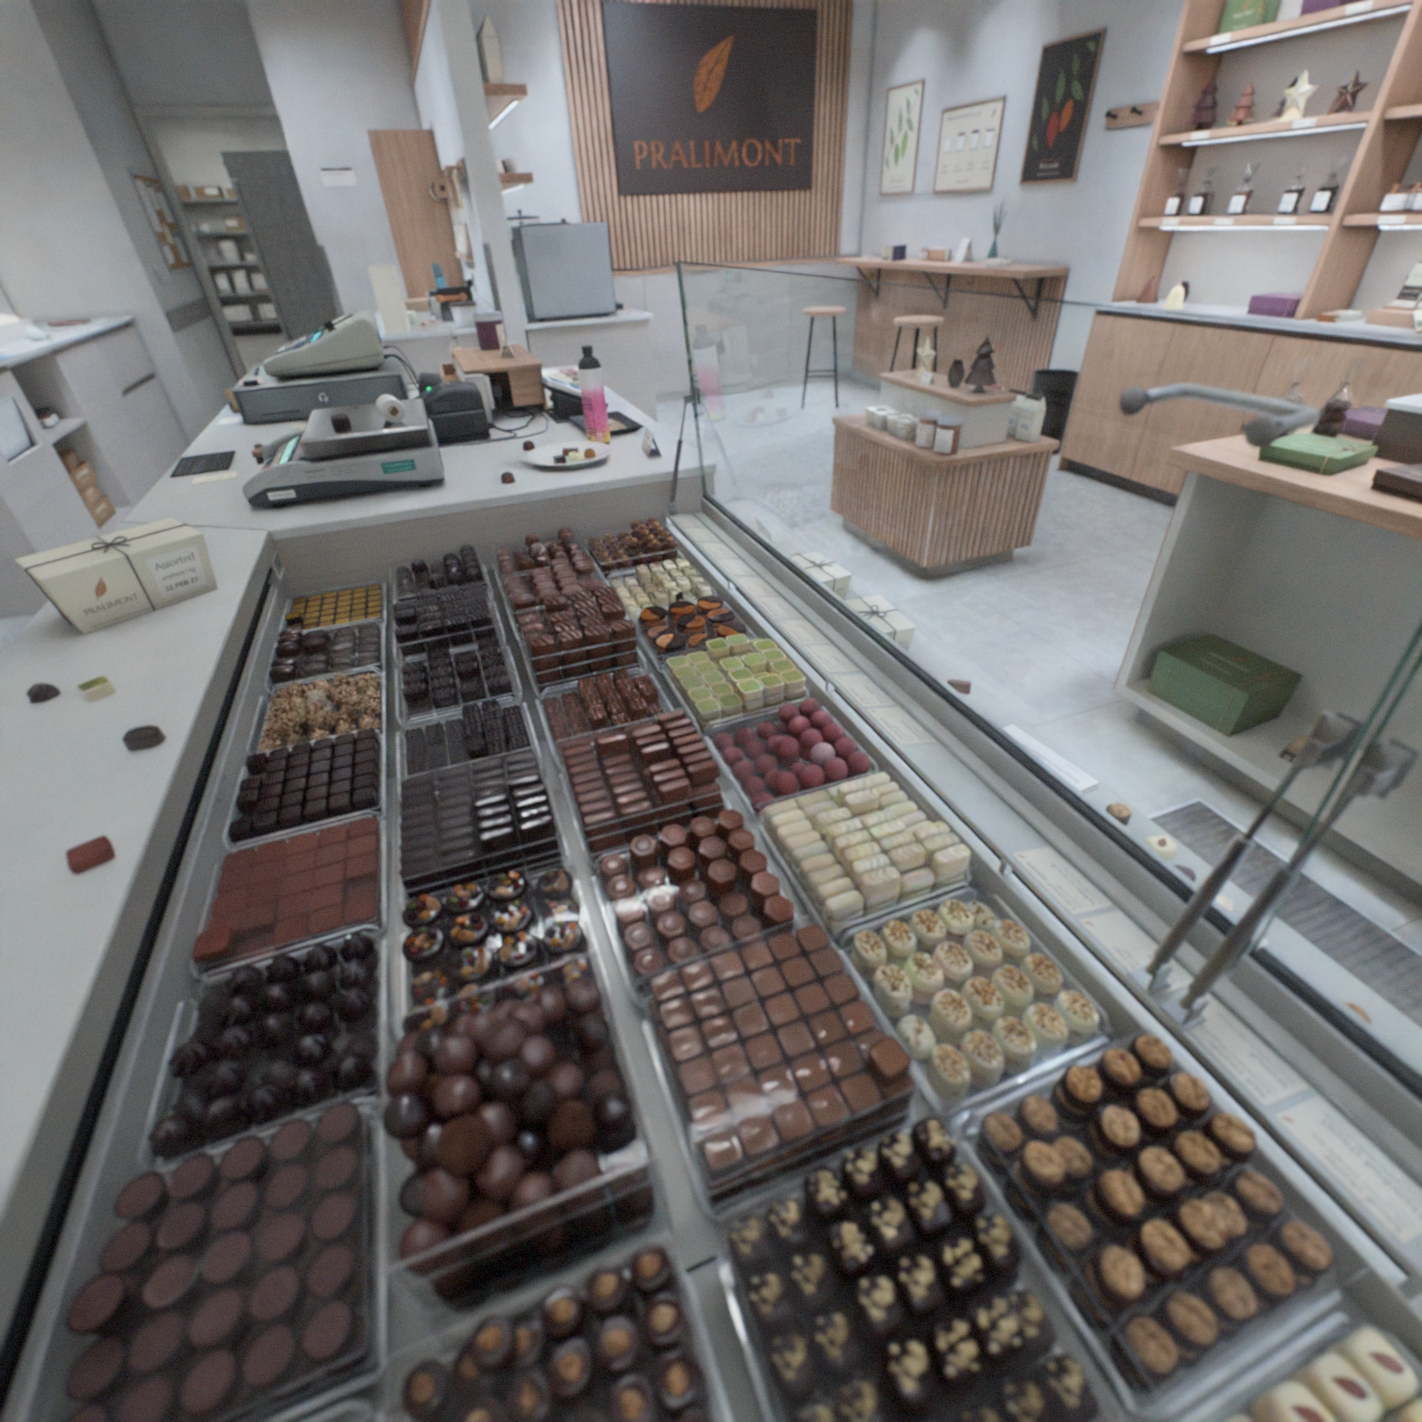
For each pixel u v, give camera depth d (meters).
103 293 4.611
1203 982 0.525
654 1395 0.376
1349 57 2.855
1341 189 2.977
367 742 0.931
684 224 5.559
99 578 0.957
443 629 1.144
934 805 0.787
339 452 1.364
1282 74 3.072
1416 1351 0.423
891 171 5.534
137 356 4.641
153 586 1.010
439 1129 0.437
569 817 0.848
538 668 1.032
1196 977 0.530
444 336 3.370
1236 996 0.578
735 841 0.728
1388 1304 0.432
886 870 0.681
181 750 0.743
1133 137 3.744
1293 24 2.791
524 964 0.620
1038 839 0.728
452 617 1.152
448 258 4.405
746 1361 0.440
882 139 5.555
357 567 1.378
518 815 0.734
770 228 5.803
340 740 0.938
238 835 0.805
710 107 5.208
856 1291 0.403
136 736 0.738
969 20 4.534
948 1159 0.460
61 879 0.597
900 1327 0.391
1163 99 3.280
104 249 4.506
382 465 1.397
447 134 3.475
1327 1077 0.523
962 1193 0.437
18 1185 0.407
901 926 0.658
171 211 5.498
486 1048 0.469
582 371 1.577
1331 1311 0.449
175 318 4.944
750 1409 0.422
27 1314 0.416
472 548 1.393
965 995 0.608
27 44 3.974
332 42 4.387
